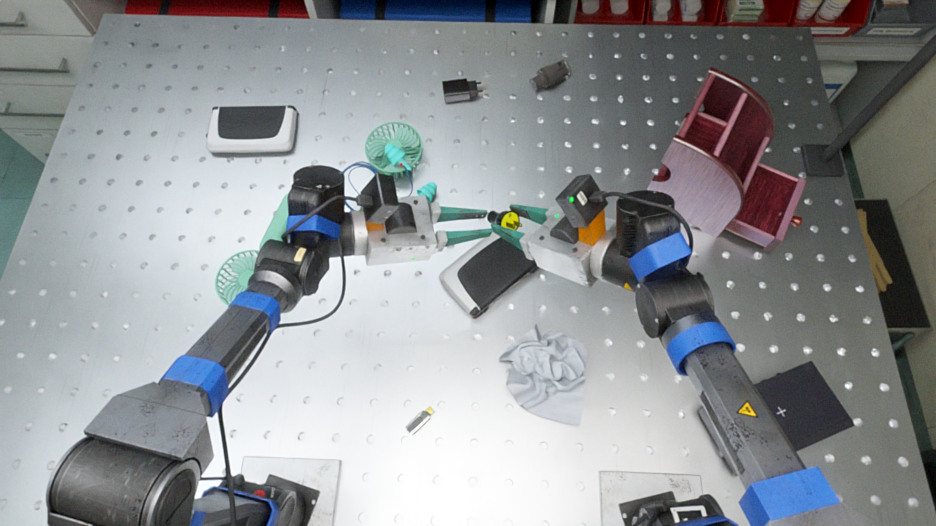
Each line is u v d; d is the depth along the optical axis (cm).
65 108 165.8
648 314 57.9
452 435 86.1
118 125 109.4
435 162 105.2
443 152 106.0
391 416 87.4
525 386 86.2
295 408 88.1
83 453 43.1
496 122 108.5
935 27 156.6
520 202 101.7
